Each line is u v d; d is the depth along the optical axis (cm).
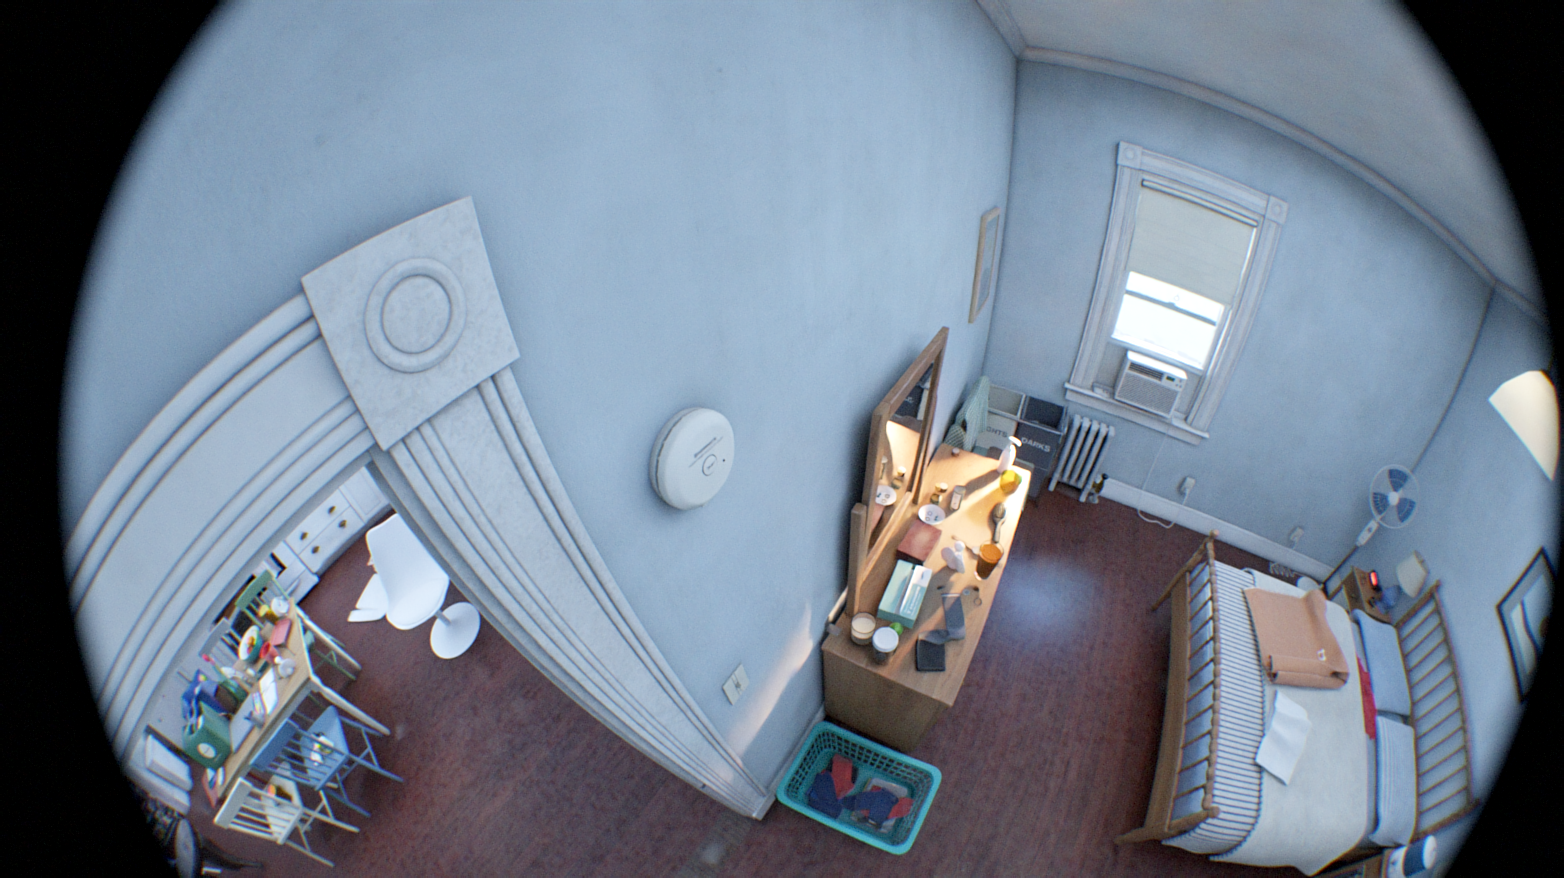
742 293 55.5
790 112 48.9
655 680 62.0
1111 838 130.3
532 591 37.9
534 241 29.3
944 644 137.2
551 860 132.4
